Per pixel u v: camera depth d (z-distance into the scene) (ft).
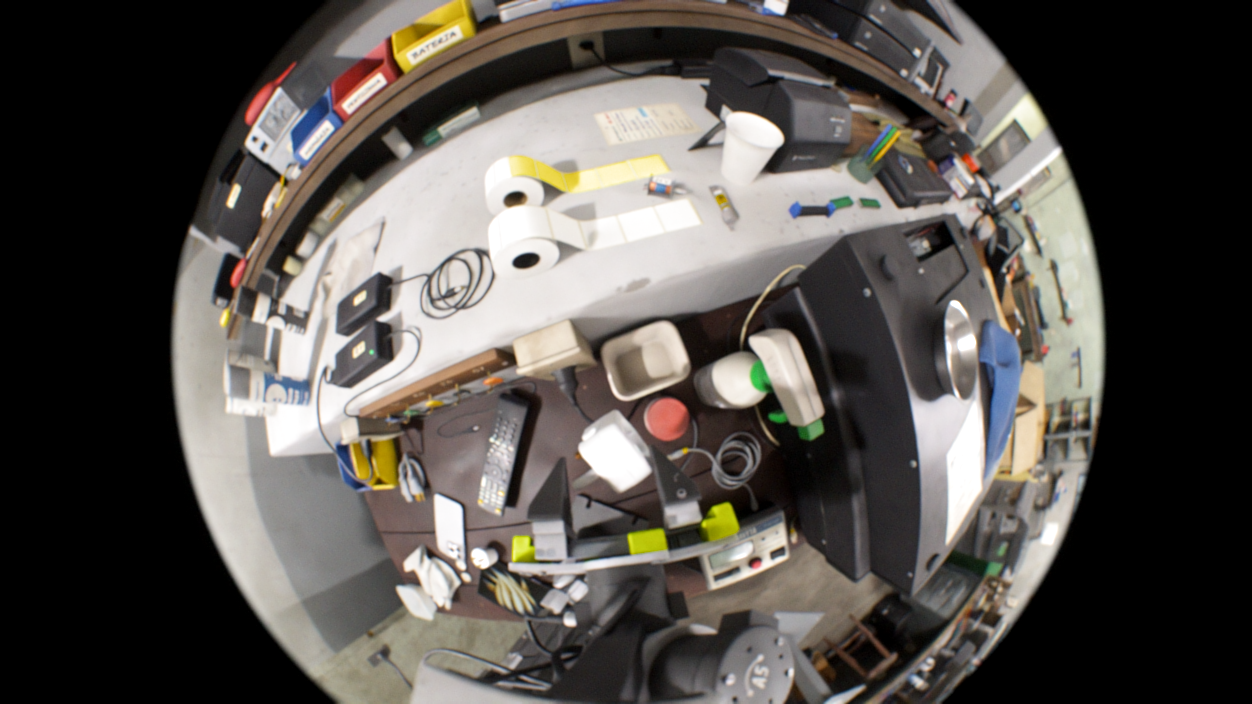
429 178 1.015
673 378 1.275
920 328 0.485
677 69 1.099
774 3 0.497
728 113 0.944
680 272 0.883
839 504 0.765
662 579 0.425
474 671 1.099
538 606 1.100
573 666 0.171
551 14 0.433
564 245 0.901
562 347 0.889
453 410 1.376
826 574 3.275
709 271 0.948
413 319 0.854
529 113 1.092
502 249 0.675
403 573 1.085
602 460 0.636
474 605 1.087
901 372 0.471
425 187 1.001
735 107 0.878
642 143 1.010
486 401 1.390
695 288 1.090
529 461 1.330
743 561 1.030
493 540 1.222
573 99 1.110
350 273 0.878
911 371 0.462
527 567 0.432
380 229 0.955
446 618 1.342
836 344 0.720
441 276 0.888
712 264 0.899
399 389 0.855
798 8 0.568
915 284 0.511
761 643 0.189
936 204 1.062
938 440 0.421
